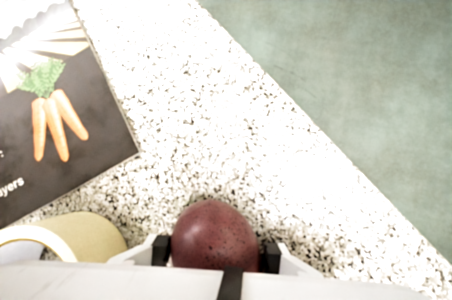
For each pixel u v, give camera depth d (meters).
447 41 0.876
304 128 0.182
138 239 0.188
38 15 0.220
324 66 0.924
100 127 0.199
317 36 0.942
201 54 0.200
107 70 0.210
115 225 0.192
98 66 0.206
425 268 0.160
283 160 0.181
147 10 0.212
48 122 0.206
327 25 0.942
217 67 0.197
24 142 0.207
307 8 0.961
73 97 0.206
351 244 0.168
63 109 0.206
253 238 0.141
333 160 0.176
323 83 0.917
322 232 0.171
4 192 0.203
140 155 0.197
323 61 0.927
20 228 0.148
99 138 0.198
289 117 0.184
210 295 0.086
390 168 0.850
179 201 0.188
